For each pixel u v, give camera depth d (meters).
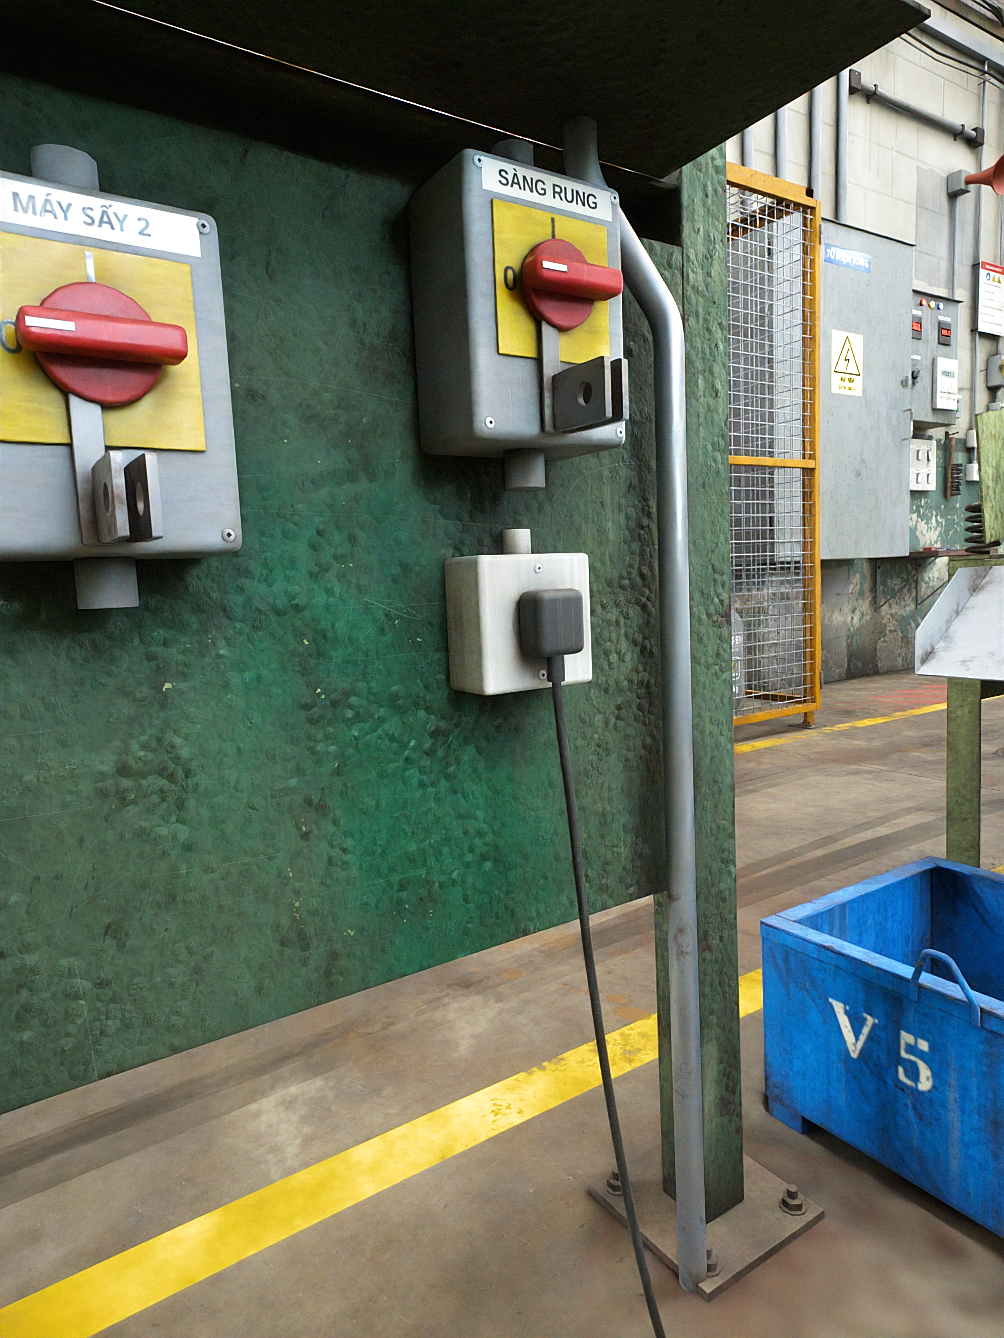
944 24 4.015
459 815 0.551
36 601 0.411
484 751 0.559
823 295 3.322
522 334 0.471
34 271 0.341
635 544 0.623
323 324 0.482
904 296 3.614
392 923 0.529
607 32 0.453
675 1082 0.644
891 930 0.965
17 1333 0.652
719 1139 0.712
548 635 0.497
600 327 0.502
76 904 0.428
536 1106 0.885
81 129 0.411
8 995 0.415
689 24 0.450
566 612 0.503
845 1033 0.773
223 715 0.463
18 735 0.410
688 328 0.639
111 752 0.433
